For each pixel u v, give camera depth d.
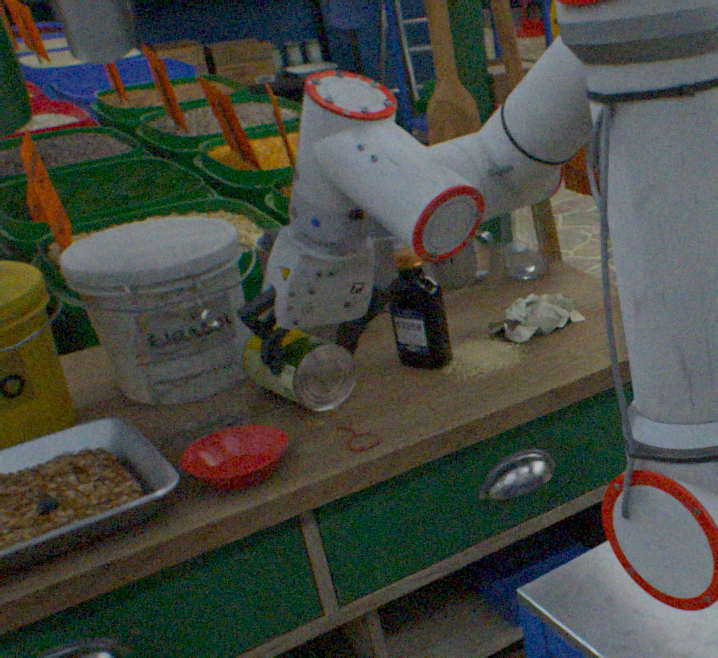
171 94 2.151
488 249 1.556
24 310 1.013
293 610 1.074
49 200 1.485
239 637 1.044
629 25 0.587
